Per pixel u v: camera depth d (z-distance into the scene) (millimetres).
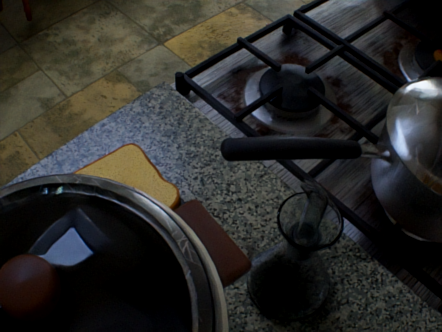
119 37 2035
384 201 557
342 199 623
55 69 1894
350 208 616
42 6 2136
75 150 580
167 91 649
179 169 579
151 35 2059
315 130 684
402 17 869
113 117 615
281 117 692
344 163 656
